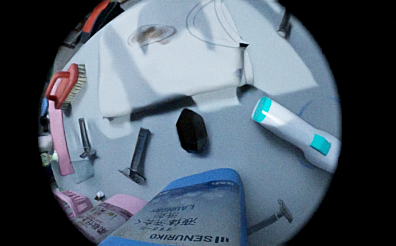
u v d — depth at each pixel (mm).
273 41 153
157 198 139
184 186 152
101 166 254
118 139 233
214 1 166
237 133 178
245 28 163
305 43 136
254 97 169
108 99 210
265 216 168
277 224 162
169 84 184
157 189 216
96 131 252
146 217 98
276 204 163
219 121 184
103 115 213
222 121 183
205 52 174
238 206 94
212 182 138
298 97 150
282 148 161
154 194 219
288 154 158
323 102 137
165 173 210
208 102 186
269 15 149
